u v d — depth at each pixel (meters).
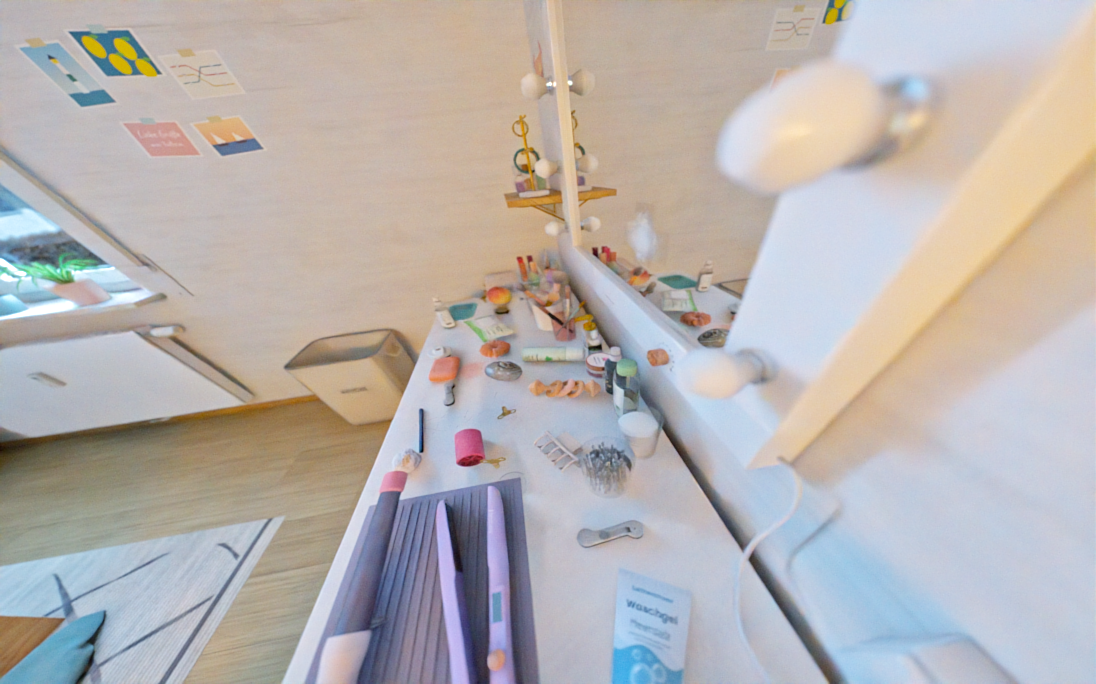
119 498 1.260
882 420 0.179
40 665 0.769
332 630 0.311
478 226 1.204
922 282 0.123
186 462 1.403
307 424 1.556
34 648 0.834
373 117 0.928
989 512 0.142
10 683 0.739
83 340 1.172
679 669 0.257
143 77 0.801
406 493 0.444
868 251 0.125
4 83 0.772
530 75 0.533
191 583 0.946
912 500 0.174
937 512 0.163
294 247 1.152
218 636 0.827
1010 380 0.125
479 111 0.957
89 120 0.839
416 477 0.466
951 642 0.160
